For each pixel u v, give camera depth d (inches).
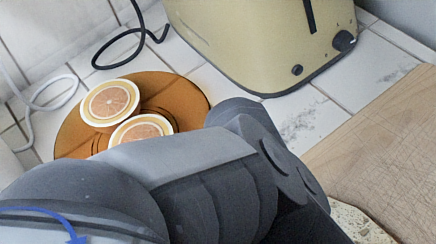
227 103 6.54
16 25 34.02
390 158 23.75
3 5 33.15
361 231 21.73
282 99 28.66
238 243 3.23
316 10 26.54
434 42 28.83
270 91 28.24
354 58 28.73
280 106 28.43
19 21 33.98
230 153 3.58
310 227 4.04
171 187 2.76
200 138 3.55
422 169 22.95
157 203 2.67
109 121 29.50
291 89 28.24
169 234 2.63
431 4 27.49
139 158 2.82
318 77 28.76
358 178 23.69
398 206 22.34
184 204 2.73
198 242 2.73
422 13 28.43
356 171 23.92
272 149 4.19
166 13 33.86
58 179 2.45
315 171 24.59
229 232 3.08
